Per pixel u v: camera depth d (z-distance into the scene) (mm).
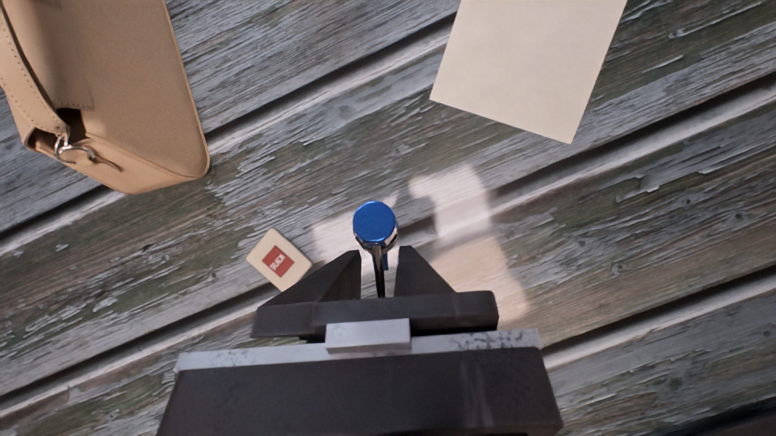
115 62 299
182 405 91
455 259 379
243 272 400
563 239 367
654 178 353
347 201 381
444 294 101
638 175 354
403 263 153
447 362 92
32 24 244
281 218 389
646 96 345
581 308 374
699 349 370
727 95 340
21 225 414
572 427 390
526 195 365
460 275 380
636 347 375
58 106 249
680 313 367
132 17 326
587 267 369
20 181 408
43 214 411
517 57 350
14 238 417
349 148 374
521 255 373
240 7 366
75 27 272
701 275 361
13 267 422
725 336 366
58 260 416
